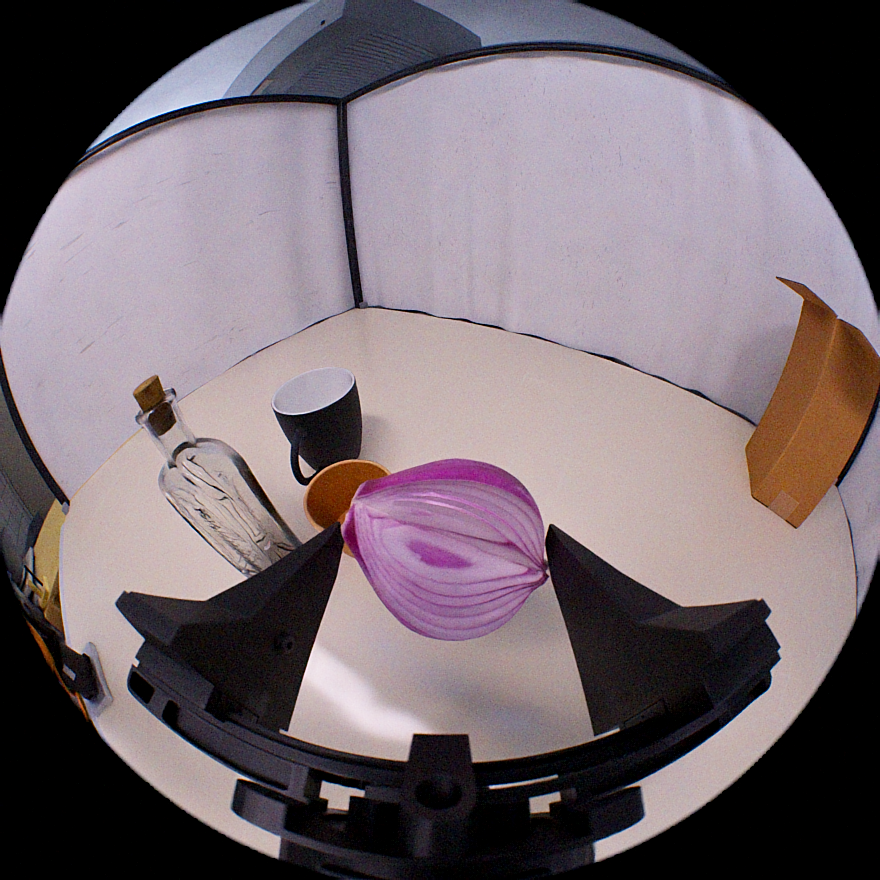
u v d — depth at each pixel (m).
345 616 0.186
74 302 0.152
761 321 0.251
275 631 0.058
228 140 0.254
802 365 0.138
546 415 0.366
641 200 0.293
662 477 0.272
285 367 0.515
